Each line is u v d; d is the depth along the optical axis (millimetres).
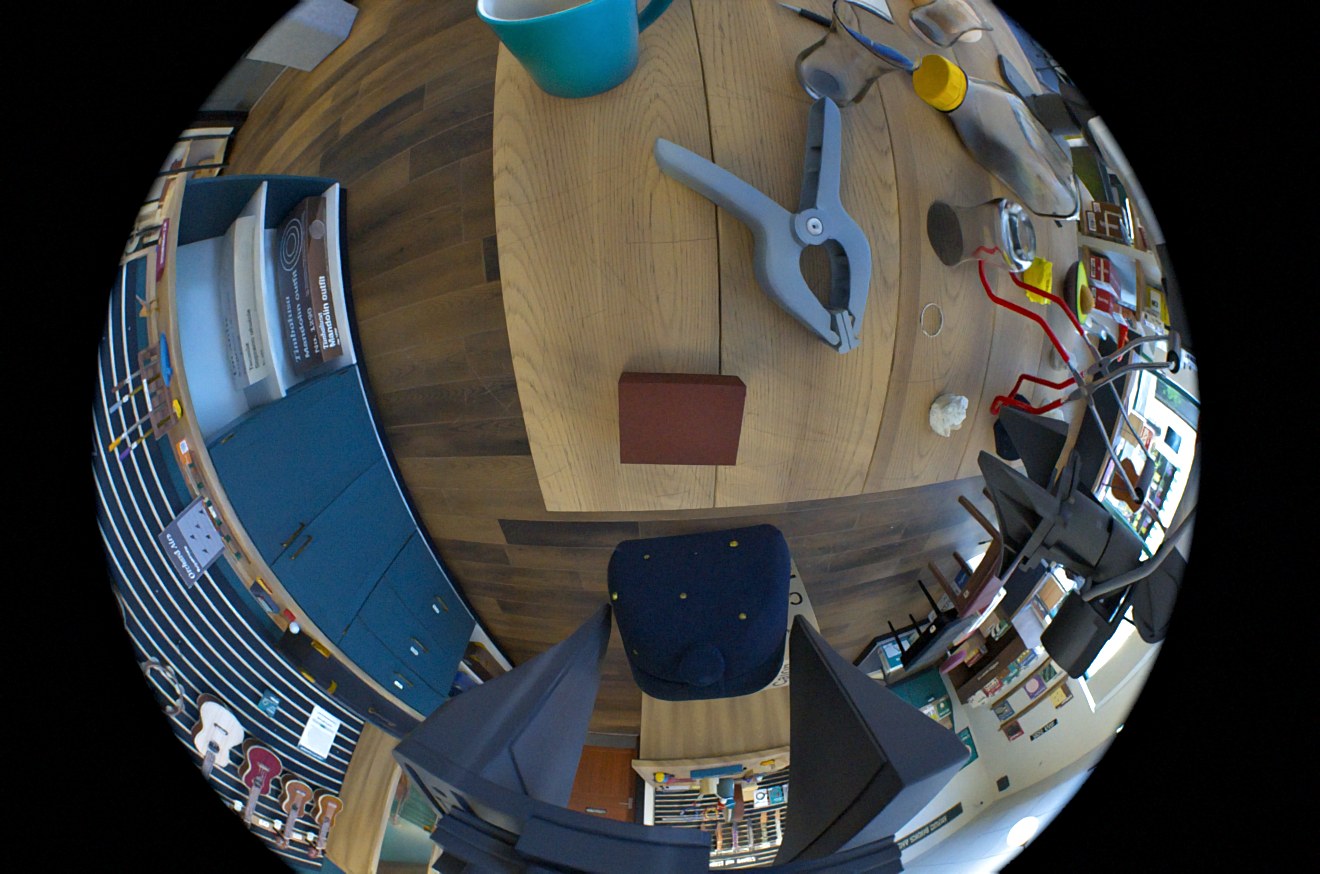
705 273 191
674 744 977
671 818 1923
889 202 152
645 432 215
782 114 132
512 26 51
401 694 845
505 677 60
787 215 144
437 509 1343
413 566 1184
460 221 800
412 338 979
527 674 63
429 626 1192
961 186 126
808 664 76
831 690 59
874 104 111
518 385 229
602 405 235
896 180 143
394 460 1215
